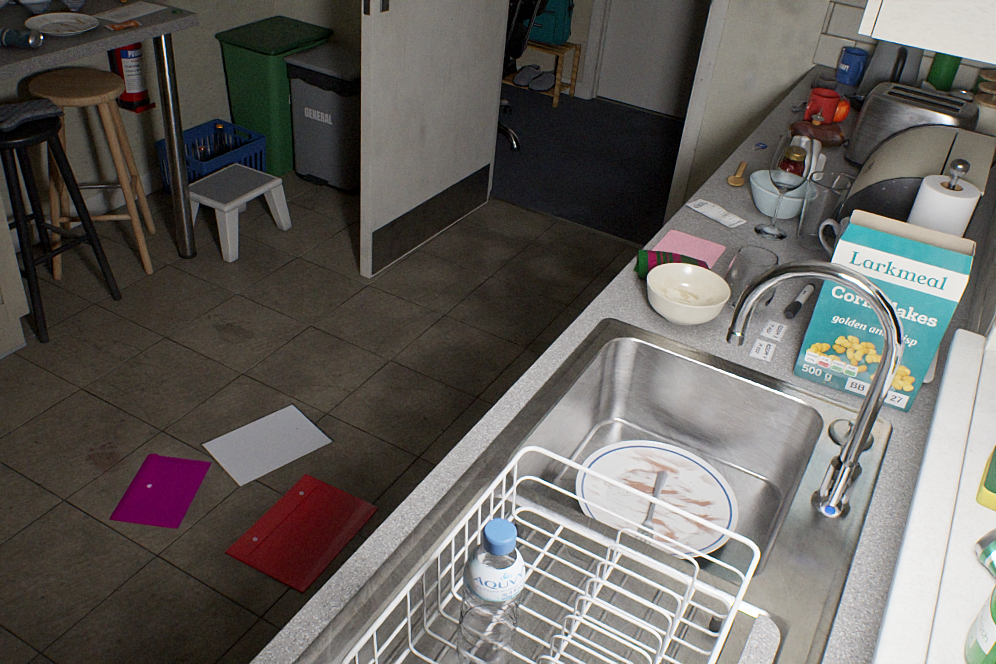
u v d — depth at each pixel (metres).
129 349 2.896
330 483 2.480
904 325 1.397
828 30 2.959
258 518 2.353
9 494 2.348
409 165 3.310
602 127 4.836
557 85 4.953
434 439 2.665
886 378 1.131
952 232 1.656
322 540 2.302
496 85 3.652
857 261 1.383
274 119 3.841
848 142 2.346
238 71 3.794
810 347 1.488
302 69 3.684
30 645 1.994
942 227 1.652
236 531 2.311
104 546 2.235
